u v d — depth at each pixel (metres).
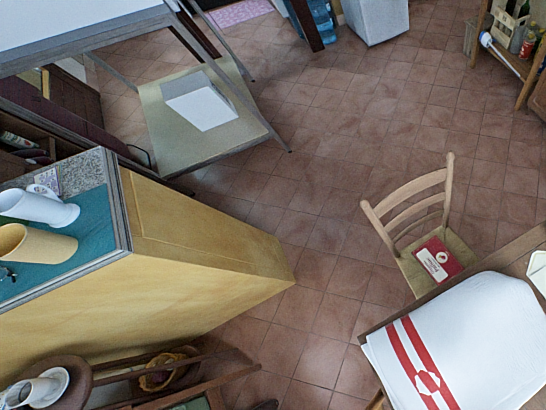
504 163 1.717
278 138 1.630
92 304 0.704
